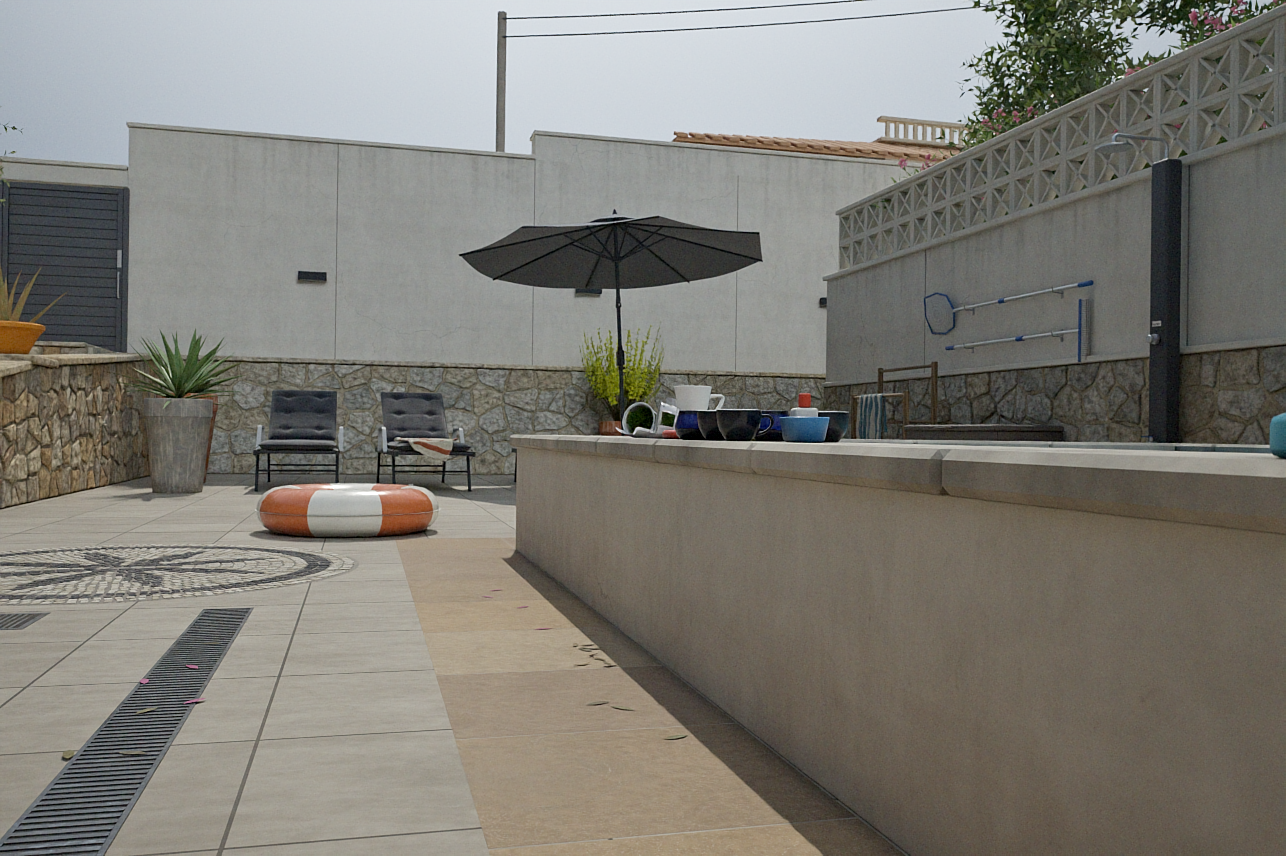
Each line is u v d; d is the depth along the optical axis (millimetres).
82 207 11101
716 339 12935
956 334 8610
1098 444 4808
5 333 6704
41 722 1760
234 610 2856
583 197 12512
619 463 2680
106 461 8651
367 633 2568
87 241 11113
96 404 8296
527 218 12342
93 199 11135
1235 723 787
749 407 12731
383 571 3696
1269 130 5599
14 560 3828
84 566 3698
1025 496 996
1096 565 939
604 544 2832
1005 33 9795
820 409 12982
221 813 1357
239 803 1394
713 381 12629
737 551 1832
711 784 1495
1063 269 7304
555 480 3560
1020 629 1045
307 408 9624
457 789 1460
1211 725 810
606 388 11706
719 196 12945
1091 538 946
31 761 1556
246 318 11554
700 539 2033
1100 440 6872
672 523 2217
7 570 3565
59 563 3765
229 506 6642
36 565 3704
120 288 11182
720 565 1918
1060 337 7320
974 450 1094
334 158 11789
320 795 1429
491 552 4319
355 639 2493
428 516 5019
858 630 1384
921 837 1222
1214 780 806
